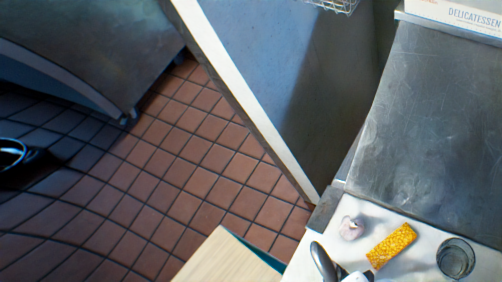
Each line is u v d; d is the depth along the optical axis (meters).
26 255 1.672
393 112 0.852
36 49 1.459
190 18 0.663
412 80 0.850
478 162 0.811
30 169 1.888
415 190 0.829
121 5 1.660
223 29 0.694
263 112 0.925
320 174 1.422
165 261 1.649
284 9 0.862
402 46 0.861
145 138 1.987
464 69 0.832
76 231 1.715
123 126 2.027
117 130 2.013
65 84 1.564
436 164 0.826
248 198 1.817
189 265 0.964
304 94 1.089
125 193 1.818
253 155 1.939
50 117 2.056
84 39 1.564
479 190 0.806
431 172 0.826
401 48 0.861
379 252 0.785
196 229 1.732
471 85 0.827
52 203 1.791
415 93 0.847
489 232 0.796
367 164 0.853
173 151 1.947
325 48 1.124
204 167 1.902
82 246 1.678
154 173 1.879
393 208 0.848
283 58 0.924
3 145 1.948
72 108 2.092
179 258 1.659
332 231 0.822
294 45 0.954
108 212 1.762
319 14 1.025
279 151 1.160
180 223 1.746
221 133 2.008
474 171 0.811
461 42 0.838
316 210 0.843
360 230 0.794
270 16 0.821
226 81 0.847
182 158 1.928
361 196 0.864
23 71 1.584
